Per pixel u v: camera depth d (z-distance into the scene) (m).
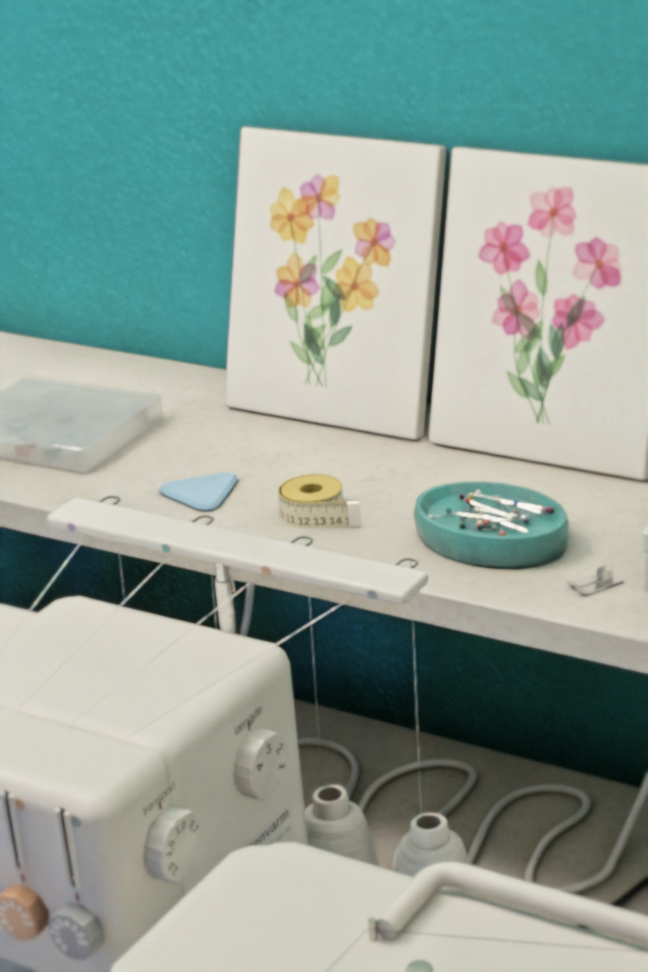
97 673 1.183
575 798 1.514
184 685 1.163
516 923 0.912
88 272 1.630
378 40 1.405
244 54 1.467
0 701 1.169
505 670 1.570
